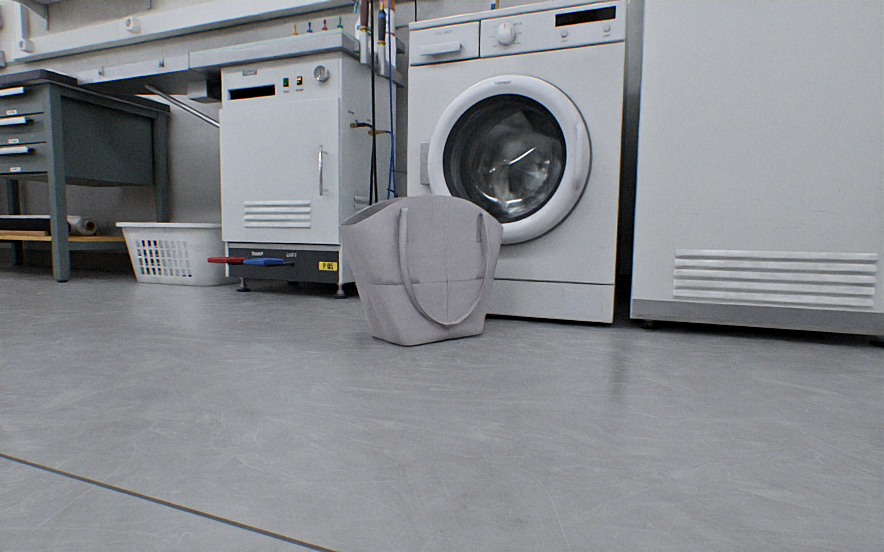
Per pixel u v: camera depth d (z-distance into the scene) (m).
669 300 1.224
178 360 0.917
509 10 1.319
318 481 0.481
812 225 1.104
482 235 1.200
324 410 0.673
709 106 1.159
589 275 1.299
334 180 1.709
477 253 1.189
